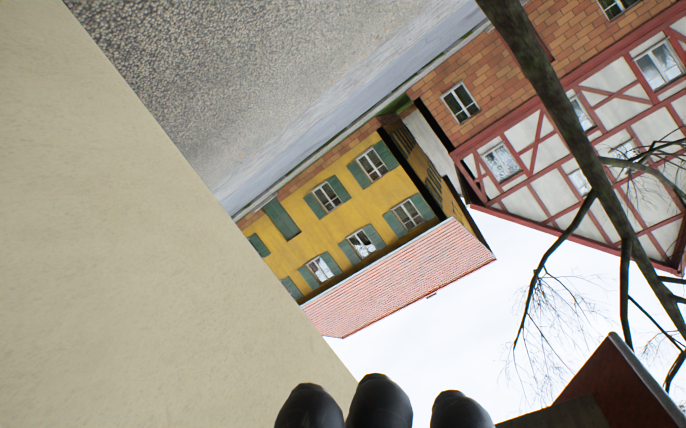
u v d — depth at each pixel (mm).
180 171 655
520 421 4794
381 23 4086
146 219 535
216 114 3306
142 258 494
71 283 405
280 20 2510
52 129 494
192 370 462
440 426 63
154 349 438
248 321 586
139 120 642
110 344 402
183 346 471
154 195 574
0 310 345
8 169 421
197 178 683
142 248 503
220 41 2252
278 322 643
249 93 3375
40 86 518
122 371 397
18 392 324
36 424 322
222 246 635
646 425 3688
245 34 2372
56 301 384
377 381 67
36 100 500
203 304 533
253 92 3420
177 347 463
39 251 398
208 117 3244
